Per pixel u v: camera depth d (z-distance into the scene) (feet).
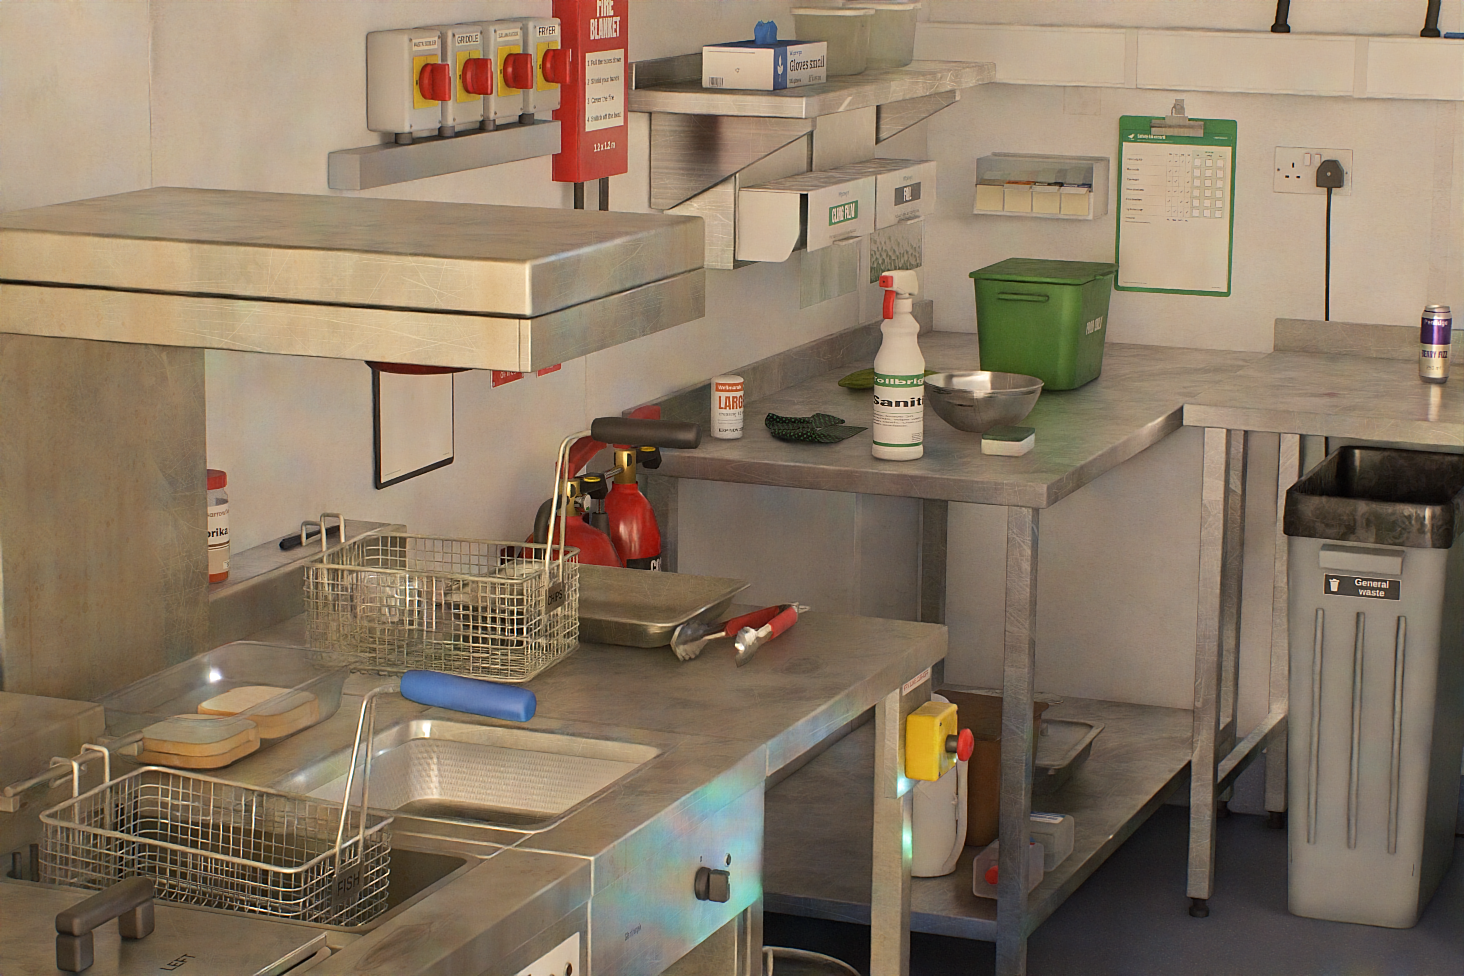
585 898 10.216
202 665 12.221
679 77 17.342
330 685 12.293
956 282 21.436
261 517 13.821
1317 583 18.721
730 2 18.094
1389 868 18.919
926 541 21.559
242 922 9.460
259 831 10.497
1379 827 18.890
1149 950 18.584
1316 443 20.734
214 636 12.801
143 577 11.794
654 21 17.164
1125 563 21.335
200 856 10.596
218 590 12.948
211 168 13.227
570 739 11.641
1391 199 20.300
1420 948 18.670
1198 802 19.036
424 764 11.830
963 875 17.725
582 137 16.098
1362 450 20.118
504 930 9.689
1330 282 20.528
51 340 11.135
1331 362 20.097
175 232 10.620
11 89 11.913
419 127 14.406
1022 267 19.414
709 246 17.368
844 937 18.746
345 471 14.465
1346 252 20.459
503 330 10.094
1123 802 19.119
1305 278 20.582
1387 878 18.936
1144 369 20.002
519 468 16.096
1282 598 20.630
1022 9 20.962
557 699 12.129
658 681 12.407
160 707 11.954
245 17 13.375
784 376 19.114
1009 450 17.076
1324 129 20.380
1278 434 20.815
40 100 12.086
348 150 14.159
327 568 12.381
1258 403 18.572
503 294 10.073
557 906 10.025
